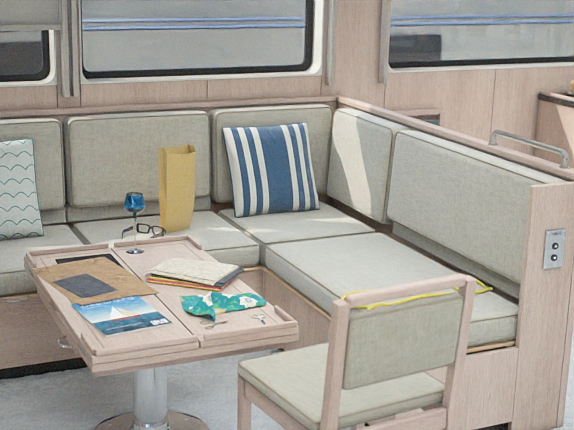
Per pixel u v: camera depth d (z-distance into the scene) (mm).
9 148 4016
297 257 3866
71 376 3836
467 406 3323
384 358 2490
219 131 4477
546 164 3428
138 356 2780
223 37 6836
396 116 4290
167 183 4050
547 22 7324
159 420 3337
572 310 3414
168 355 2818
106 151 4272
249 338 2913
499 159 3625
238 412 2876
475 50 7688
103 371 2807
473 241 3661
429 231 3922
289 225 4284
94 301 3110
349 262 3825
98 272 3388
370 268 3764
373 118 4373
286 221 4340
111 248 3670
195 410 3588
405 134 4080
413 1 7415
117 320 2971
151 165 4368
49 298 3194
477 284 3634
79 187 4250
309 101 4725
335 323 2387
